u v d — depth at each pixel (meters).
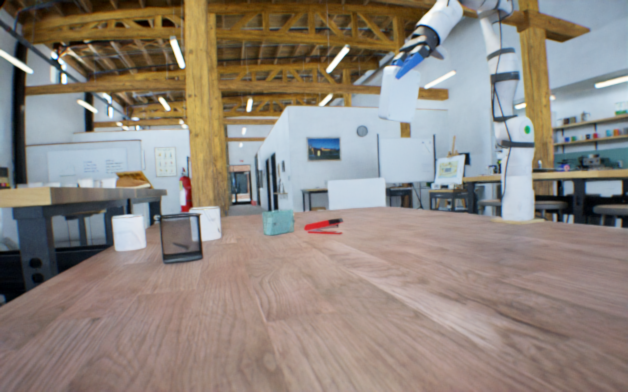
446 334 0.293
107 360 0.261
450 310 0.348
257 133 20.365
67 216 4.808
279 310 0.374
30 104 6.948
